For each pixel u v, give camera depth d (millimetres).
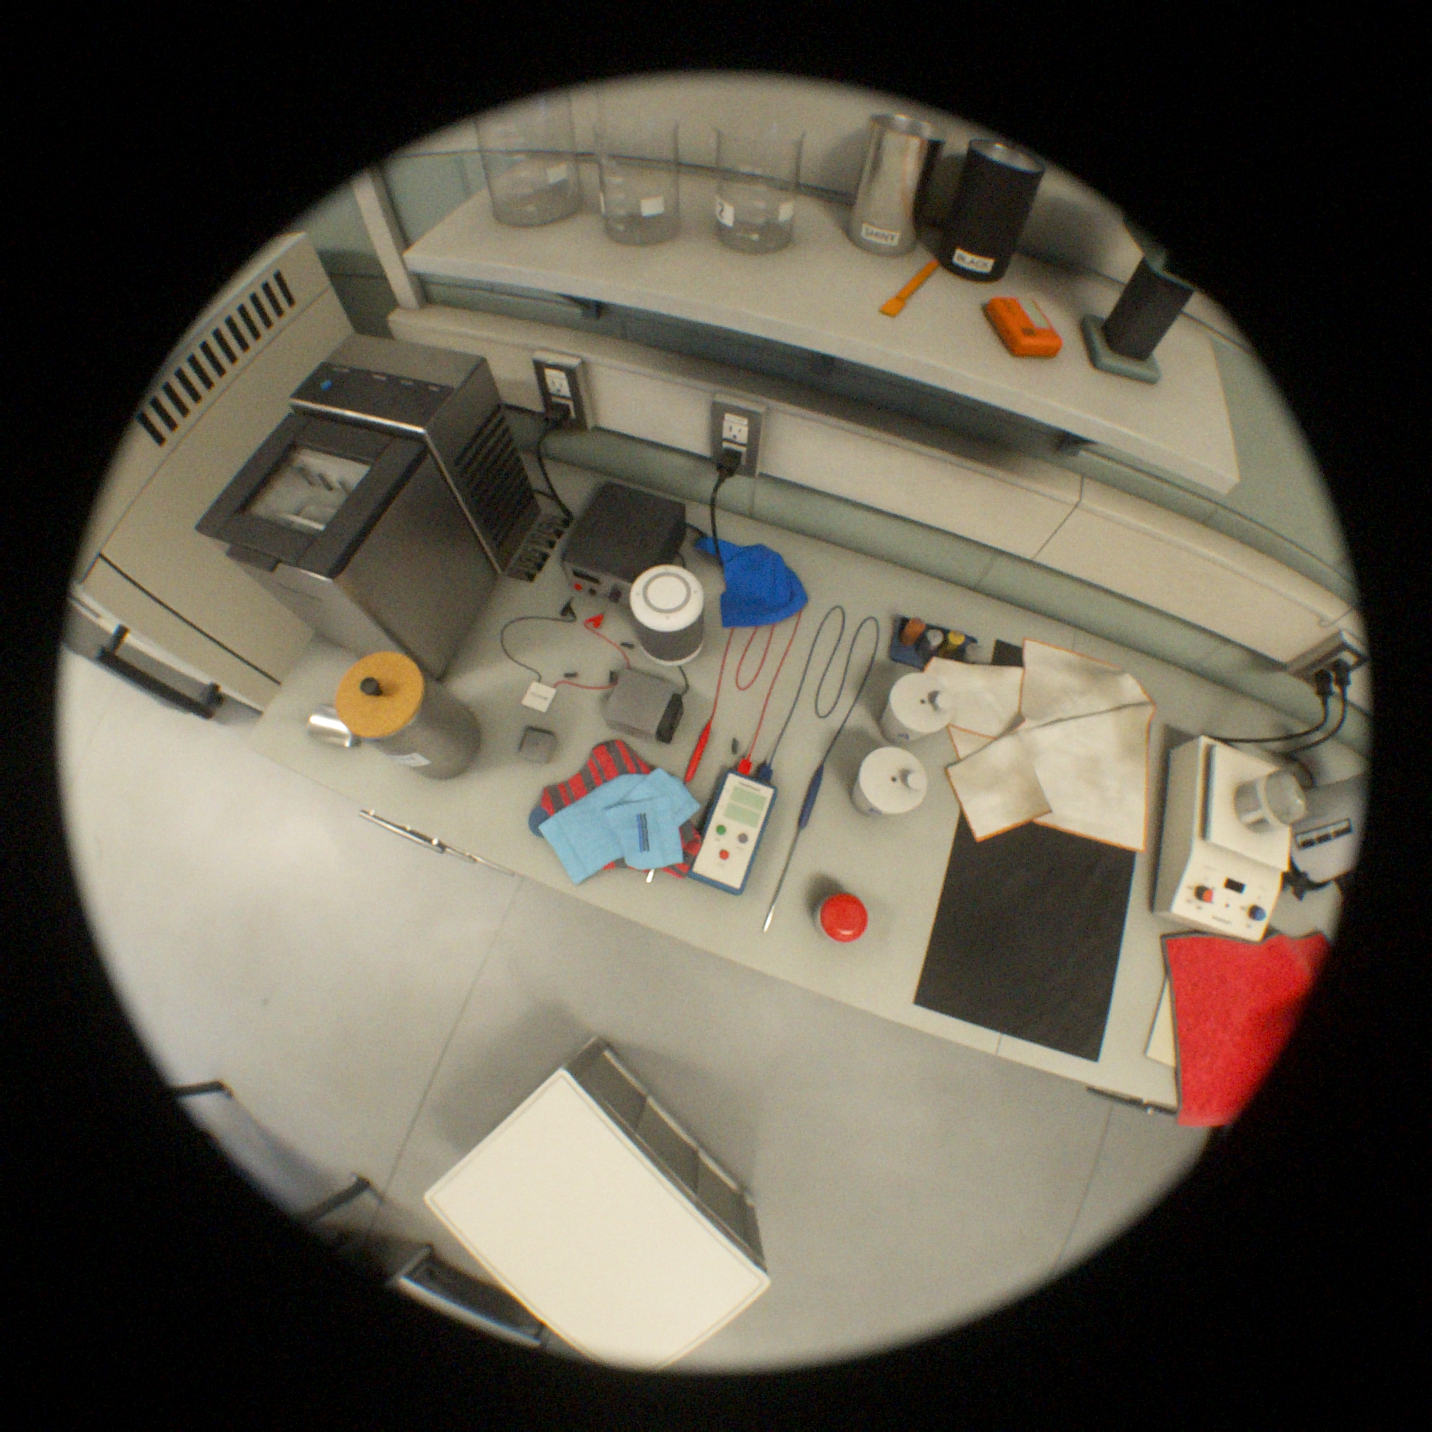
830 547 979
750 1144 1406
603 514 891
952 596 948
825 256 464
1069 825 811
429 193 615
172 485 624
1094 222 427
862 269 458
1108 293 468
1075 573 777
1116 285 473
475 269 466
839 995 730
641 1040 1495
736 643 909
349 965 1539
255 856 1639
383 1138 1379
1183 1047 689
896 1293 1261
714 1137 1411
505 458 822
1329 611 628
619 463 996
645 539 875
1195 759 778
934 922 763
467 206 500
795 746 850
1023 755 833
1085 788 831
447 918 1596
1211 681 912
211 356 595
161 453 589
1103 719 861
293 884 1614
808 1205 1352
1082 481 682
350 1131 1380
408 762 731
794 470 806
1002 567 888
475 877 1639
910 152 377
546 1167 1034
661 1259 976
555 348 750
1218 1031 694
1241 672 861
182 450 618
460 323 772
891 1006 725
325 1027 1475
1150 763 849
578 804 799
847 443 730
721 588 945
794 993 1544
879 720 867
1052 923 762
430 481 690
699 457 916
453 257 462
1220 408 416
